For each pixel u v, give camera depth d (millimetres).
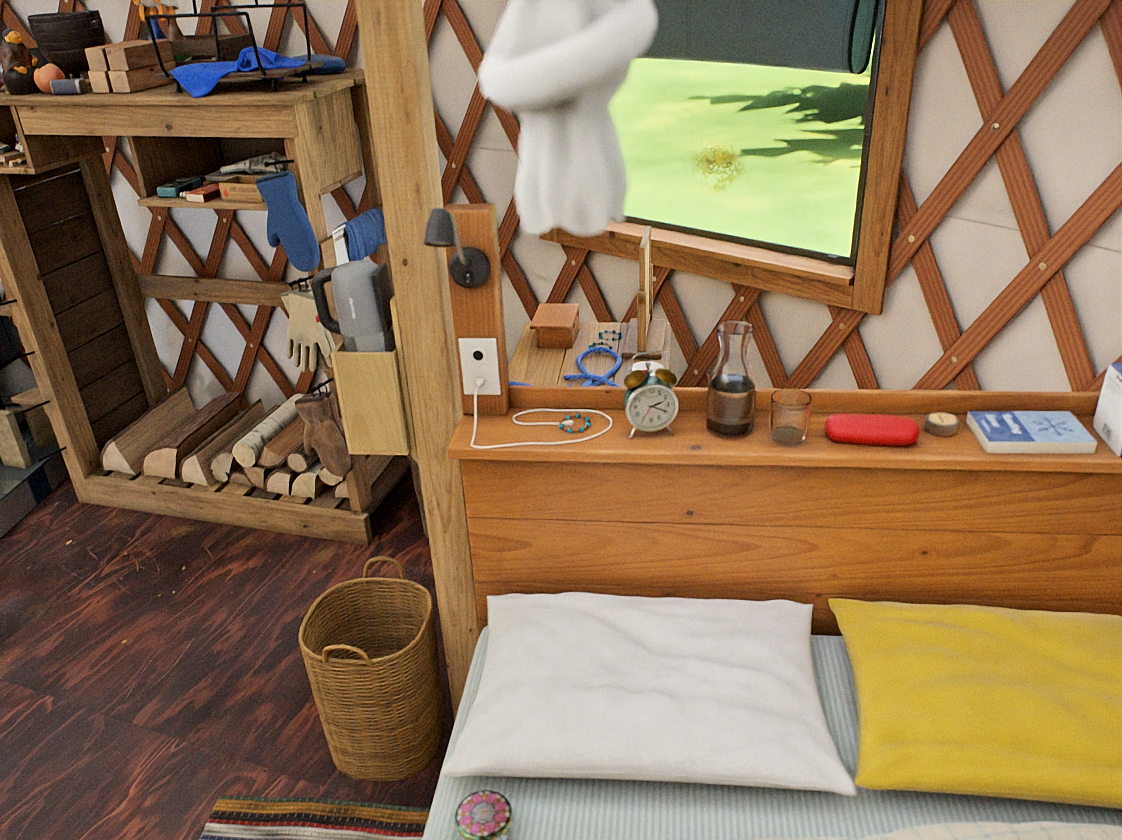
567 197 741
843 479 1616
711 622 1612
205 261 3602
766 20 2045
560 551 1762
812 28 1969
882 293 2145
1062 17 1703
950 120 1937
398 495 3288
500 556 1784
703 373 2671
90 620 2734
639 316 2195
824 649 1715
